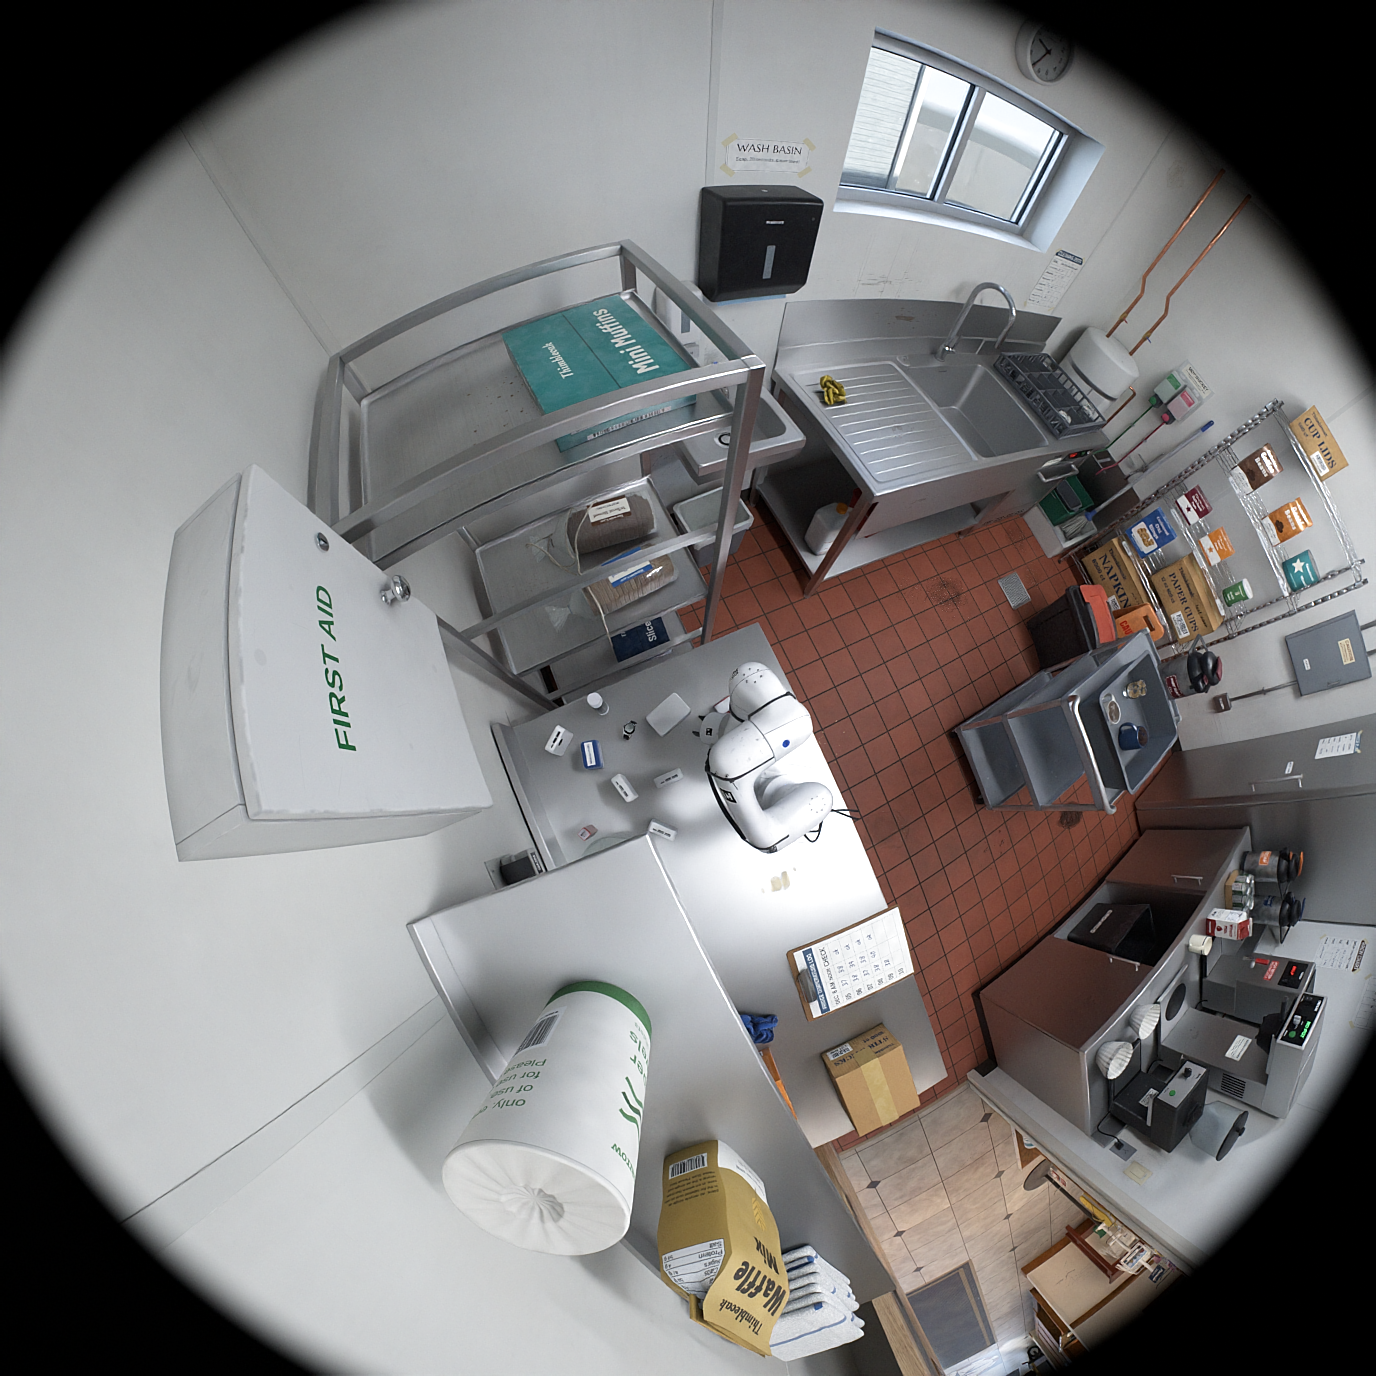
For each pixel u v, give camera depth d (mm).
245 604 208
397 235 473
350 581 371
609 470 1616
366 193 345
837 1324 181
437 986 390
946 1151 1491
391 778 338
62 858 75
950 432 1326
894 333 1286
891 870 1876
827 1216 346
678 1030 422
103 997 66
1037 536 2231
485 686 1091
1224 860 1027
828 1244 328
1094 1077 829
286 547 268
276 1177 93
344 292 527
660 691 1112
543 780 1066
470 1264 147
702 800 1061
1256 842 960
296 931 251
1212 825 1270
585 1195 155
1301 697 874
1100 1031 895
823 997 954
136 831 138
